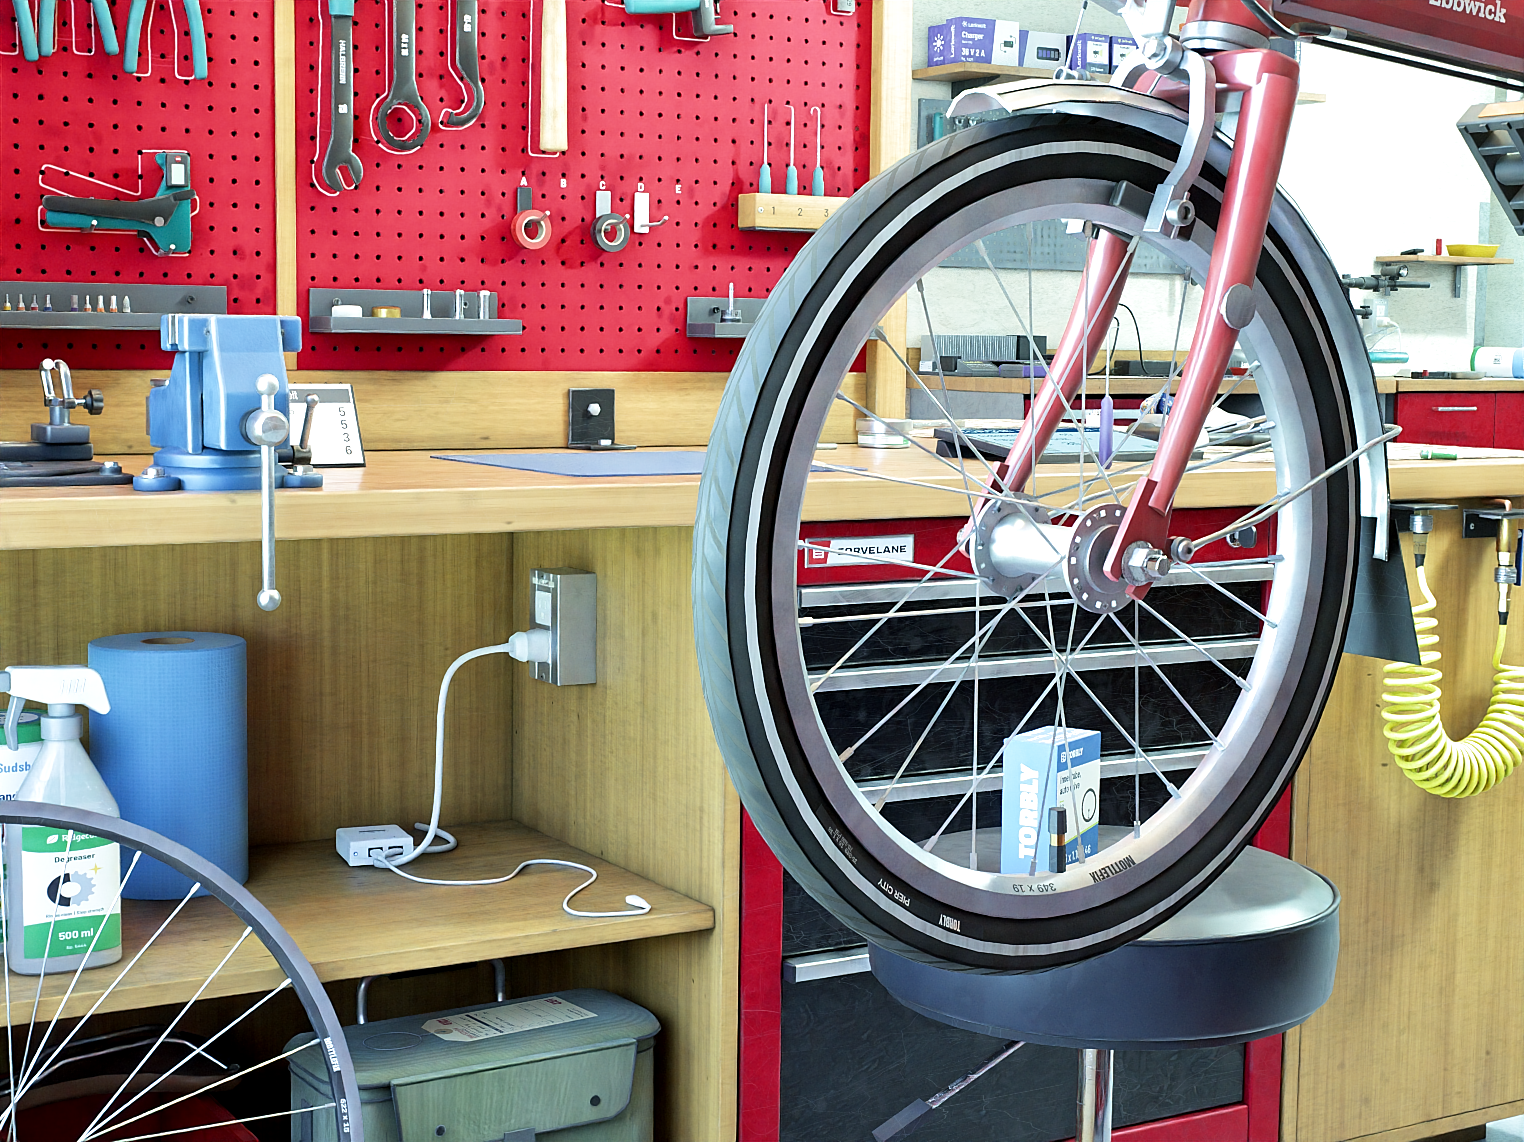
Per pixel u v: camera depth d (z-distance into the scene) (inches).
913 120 262.73
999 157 41.63
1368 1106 104.72
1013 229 270.47
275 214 98.21
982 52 256.12
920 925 42.49
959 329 268.72
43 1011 73.55
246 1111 96.54
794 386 39.56
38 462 80.05
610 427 107.00
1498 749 102.72
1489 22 48.31
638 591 90.53
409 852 92.71
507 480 82.24
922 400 262.73
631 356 107.65
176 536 73.08
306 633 95.98
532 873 91.41
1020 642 92.45
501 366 104.28
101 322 91.91
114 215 93.69
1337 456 47.74
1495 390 285.56
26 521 70.63
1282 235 47.43
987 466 42.05
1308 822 101.15
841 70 112.15
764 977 87.19
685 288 108.80
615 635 92.37
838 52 111.96
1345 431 47.71
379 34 99.87
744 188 109.95
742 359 39.69
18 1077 85.03
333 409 89.12
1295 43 280.44
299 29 98.01
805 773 40.72
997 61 257.15
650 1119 87.73
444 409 102.87
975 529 44.66
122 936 81.12
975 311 269.66
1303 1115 102.62
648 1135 87.64
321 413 88.81
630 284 107.27
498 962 90.85
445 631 99.22
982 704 91.74
